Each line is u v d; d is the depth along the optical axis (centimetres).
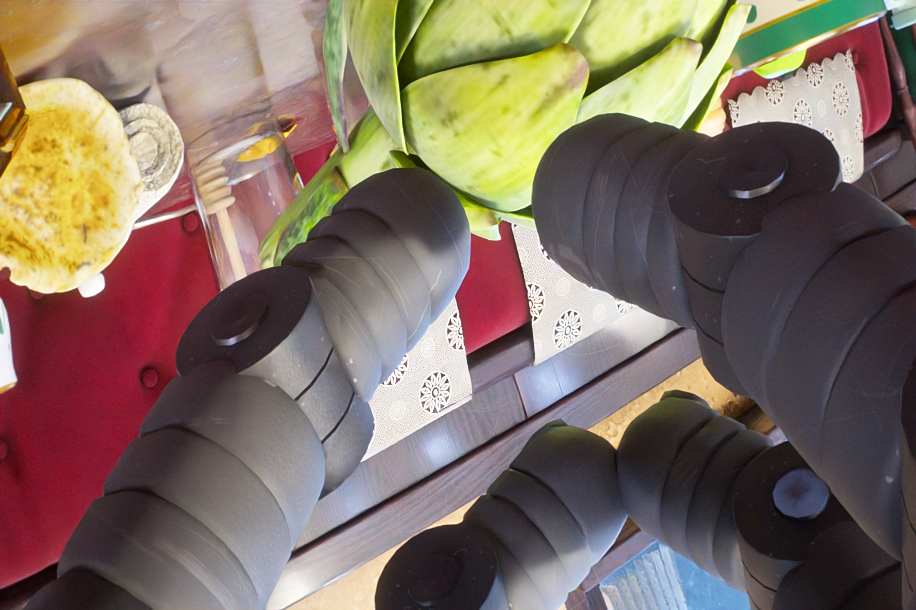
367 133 23.4
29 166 26.8
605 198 8.9
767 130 8.3
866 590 8.6
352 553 123.3
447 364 122.7
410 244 10.0
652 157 8.7
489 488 12.0
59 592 7.1
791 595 9.2
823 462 6.4
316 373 9.1
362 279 9.6
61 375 97.6
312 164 111.4
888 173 181.7
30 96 25.1
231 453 8.2
